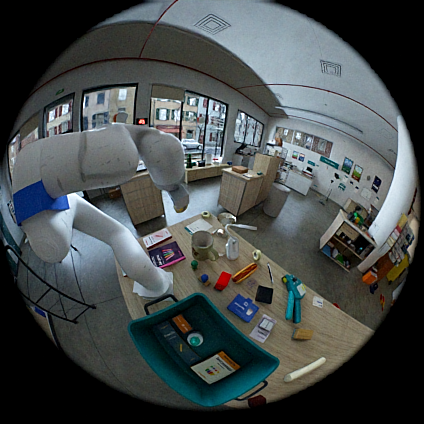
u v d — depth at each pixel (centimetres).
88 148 5.9
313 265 118.9
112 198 232.5
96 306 42.6
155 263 40.8
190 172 334.5
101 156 7.3
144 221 186.4
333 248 128.0
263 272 42.3
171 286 32.3
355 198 264.0
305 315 18.5
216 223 70.8
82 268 71.1
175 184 21.7
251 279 39.6
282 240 175.3
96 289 60.7
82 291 45.5
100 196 223.7
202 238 51.5
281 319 21.0
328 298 58.0
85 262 81.2
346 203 315.9
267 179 235.1
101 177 8.4
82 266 73.4
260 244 168.1
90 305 35.0
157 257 43.7
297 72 87.3
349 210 283.7
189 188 320.1
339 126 195.1
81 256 84.5
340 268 92.5
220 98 309.4
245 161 558.4
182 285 35.8
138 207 154.2
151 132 16.3
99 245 116.1
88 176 6.9
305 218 241.9
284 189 205.6
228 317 25.4
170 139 14.9
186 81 205.4
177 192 24.4
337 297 49.6
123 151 9.3
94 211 16.6
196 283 37.4
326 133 316.8
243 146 479.4
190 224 67.6
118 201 226.9
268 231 195.8
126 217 185.9
